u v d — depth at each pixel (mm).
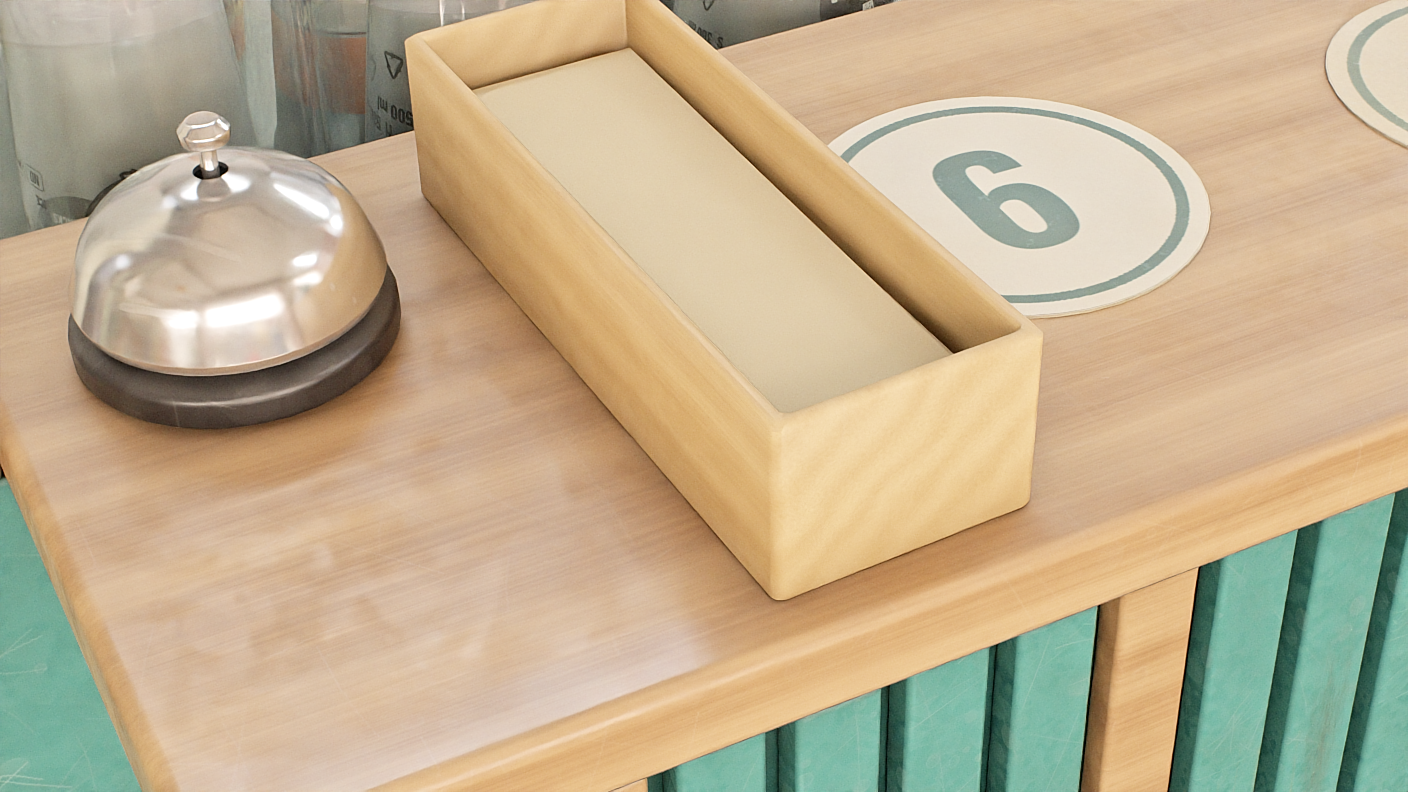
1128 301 617
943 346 549
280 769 490
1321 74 709
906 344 544
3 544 618
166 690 509
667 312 532
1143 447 569
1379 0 745
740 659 514
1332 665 941
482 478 565
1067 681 865
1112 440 571
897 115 693
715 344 546
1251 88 703
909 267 560
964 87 707
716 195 597
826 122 693
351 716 502
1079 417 579
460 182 631
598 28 661
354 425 582
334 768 490
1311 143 678
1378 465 578
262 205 575
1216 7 744
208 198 573
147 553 545
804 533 518
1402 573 930
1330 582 909
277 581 537
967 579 533
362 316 588
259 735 498
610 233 584
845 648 523
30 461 574
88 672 654
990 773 896
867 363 539
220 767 491
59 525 554
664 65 650
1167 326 608
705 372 520
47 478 568
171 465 571
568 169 608
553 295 593
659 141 618
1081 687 871
